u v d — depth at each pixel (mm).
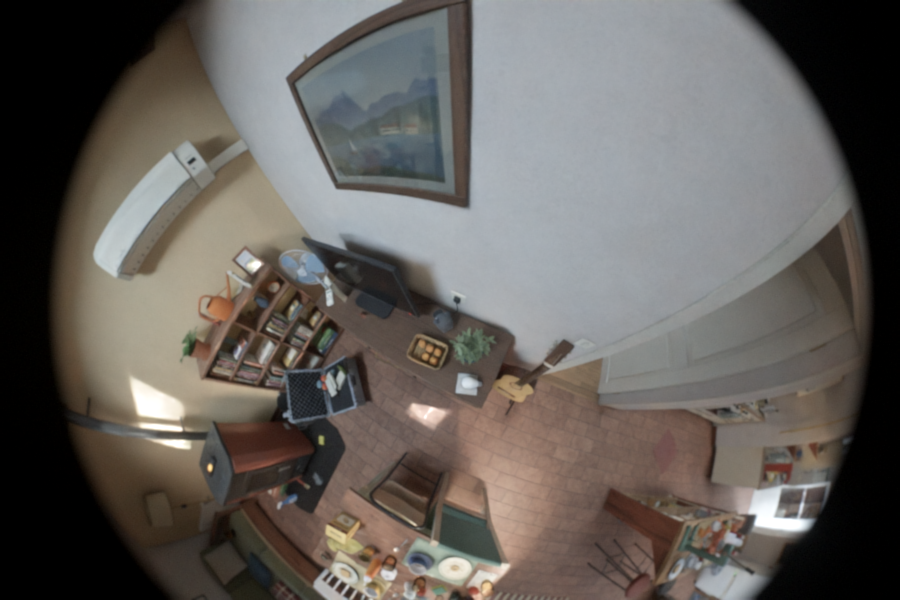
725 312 451
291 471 921
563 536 851
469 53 136
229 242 650
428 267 833
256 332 884
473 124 255
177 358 385
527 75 145
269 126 335
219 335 615
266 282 1024
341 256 681
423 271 890
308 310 1503
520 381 1137
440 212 511
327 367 1543
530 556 776
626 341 538
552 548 795
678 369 715
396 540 523
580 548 735
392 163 396
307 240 713
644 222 241
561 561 688
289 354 1302
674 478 865
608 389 1395
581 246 380
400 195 483
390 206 575
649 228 242
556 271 492
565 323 681
